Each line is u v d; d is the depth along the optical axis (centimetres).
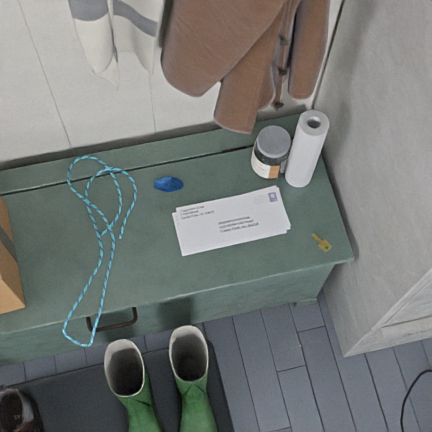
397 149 124.1
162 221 159.0
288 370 191.6
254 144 159.0
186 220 158.6
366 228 150.3
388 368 192.4
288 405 188.1
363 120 138.5
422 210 118.6
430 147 110.5
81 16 107.0
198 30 117.1
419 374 191.4
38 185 161.6
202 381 158.3
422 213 118.9
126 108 156.4
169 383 189.0
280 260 156.1
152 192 161.6
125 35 131.3
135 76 145.8
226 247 157.0
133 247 156.4
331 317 197.5
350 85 141.9
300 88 130.5
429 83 106.3
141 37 126.3
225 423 185.4
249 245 157.3
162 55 132.1
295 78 128.8
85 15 106.5
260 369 191.4
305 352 193.6
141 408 168.7
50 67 136.5
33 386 187.8
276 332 195.4
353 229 159.7
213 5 110.3
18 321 149.4
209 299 170.0
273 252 156.8
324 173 164.6
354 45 134.9
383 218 138.5
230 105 132.1
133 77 146.0
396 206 130.2
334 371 191.8
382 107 127.1
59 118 153.9
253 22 107.2
